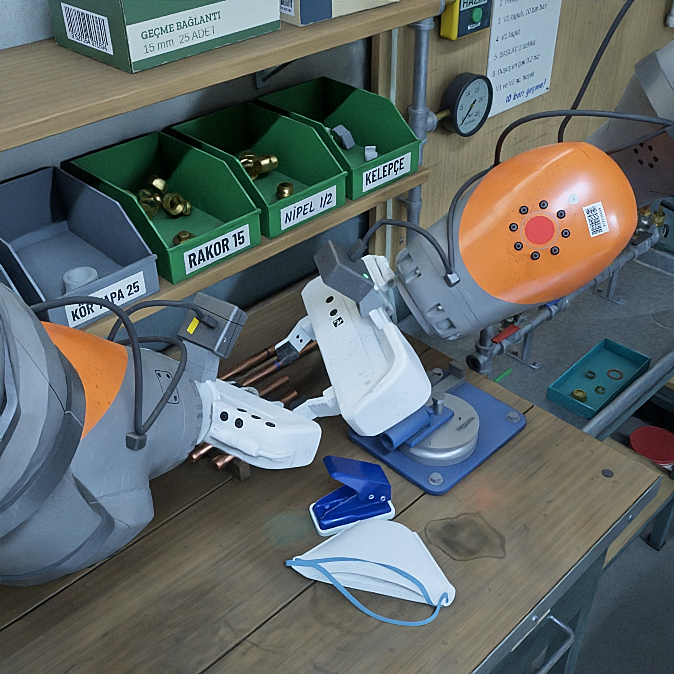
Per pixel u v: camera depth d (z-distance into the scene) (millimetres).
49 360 382
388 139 1154
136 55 799
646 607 2003
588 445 1178
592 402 1452
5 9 863
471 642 926
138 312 882
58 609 966
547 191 666
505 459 1157
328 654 916
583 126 1774
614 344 1555
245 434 656
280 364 1270
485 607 963
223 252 944
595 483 1118
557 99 1650
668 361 1499
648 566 2100
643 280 1777
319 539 1046
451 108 1347
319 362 1339
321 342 760
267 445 647
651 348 1582
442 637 931
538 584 988
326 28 921
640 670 1869
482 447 1162
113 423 516
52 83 785
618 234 670
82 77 798
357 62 1264
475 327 722
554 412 1437
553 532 1051
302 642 928
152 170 1056
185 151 1012
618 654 1902
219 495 1108
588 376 1503
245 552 1030
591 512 1077
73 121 735
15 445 348
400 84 1295
